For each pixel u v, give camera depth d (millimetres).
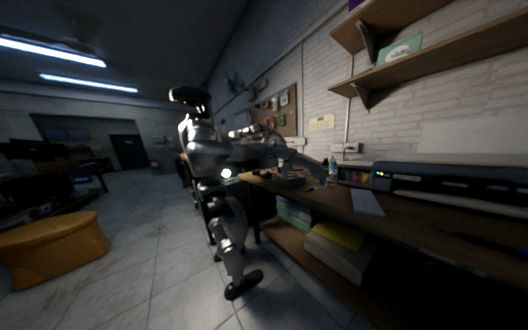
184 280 683
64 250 741
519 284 154
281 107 1204
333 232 648
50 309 580
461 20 464
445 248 194
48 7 1206
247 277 651
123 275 726
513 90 424
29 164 1220
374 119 717
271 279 668
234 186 1002
